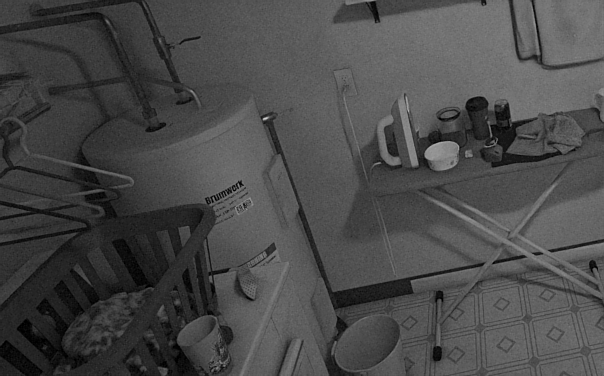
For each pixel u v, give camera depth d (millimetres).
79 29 1842
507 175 2446
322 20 2051
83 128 1793
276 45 2066
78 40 1830
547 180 2486
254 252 1820
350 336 2177
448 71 2203
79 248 1294
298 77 2129
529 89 2285
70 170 1713
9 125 1238
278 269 1485
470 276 2645
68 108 1742
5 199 1476
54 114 1684
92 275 1307
